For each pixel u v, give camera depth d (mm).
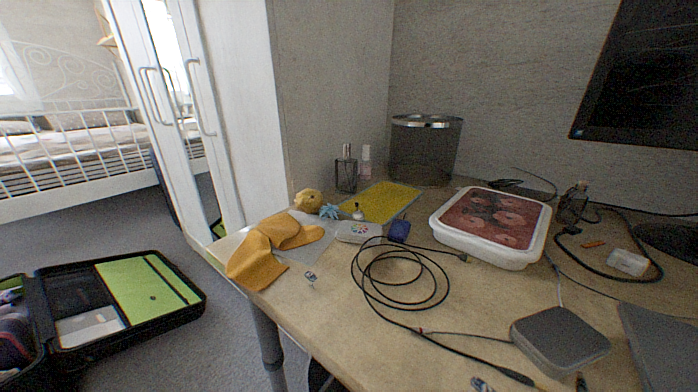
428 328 311
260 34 496
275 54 504
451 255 442
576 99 603
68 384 812
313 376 748
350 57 683
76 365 799
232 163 795
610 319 321
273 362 611
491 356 278
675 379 240
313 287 370
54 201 1514
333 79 654
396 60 848
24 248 1665
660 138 432
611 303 344
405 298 354
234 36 564
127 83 3011
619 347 287
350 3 629
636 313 309
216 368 951
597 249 455
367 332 306
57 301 1005
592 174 631
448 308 338
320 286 376
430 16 739
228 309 1201
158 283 1230
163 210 2158
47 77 2637
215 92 704
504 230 440
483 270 406
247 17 504
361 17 675
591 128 482
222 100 698
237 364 964
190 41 683
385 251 454
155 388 890
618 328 309
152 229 1874
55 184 1526
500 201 547
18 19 2406
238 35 553
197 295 1195
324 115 663
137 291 1138
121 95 3131
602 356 266
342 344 292
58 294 1029
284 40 510
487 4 647
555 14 577
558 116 634
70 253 1612
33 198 1445
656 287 370
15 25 2402
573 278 388
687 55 388
